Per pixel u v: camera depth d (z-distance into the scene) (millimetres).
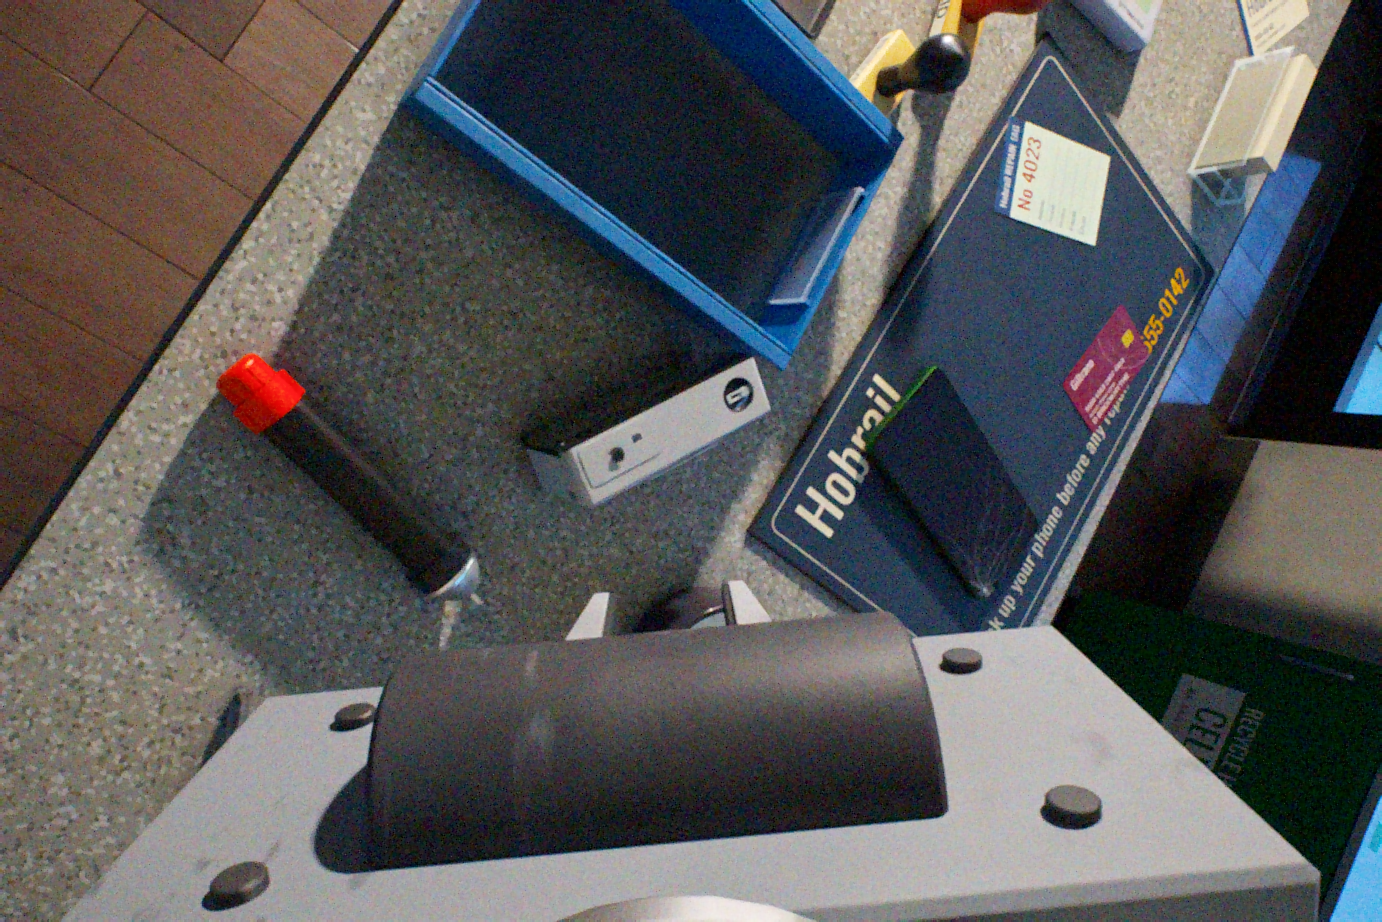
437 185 455
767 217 543
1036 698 134
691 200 517
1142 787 111
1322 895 1464
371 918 100
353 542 457
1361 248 2400
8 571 390
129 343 1187
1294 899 95
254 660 441
